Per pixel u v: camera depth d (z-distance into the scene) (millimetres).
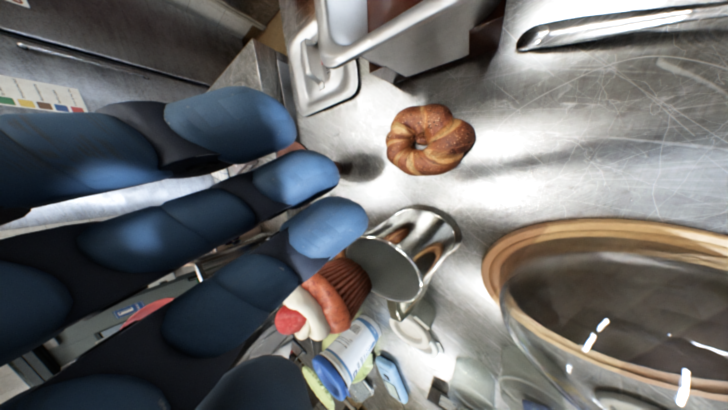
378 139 258
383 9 166
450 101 191
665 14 103
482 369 253
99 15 1103
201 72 1499
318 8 147
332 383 305
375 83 238
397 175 254
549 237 162
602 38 125
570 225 149
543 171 161
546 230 159
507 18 150
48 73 1007
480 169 190
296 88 329
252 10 1455
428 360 314
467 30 132
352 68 246
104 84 1150
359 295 145
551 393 206
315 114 325
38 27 969
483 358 247
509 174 176
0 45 904
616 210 141
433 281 264
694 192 119
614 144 134
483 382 257
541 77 147
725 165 110
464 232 218
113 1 1134
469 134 166
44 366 1552
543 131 154
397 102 226
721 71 104
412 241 154
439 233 185
